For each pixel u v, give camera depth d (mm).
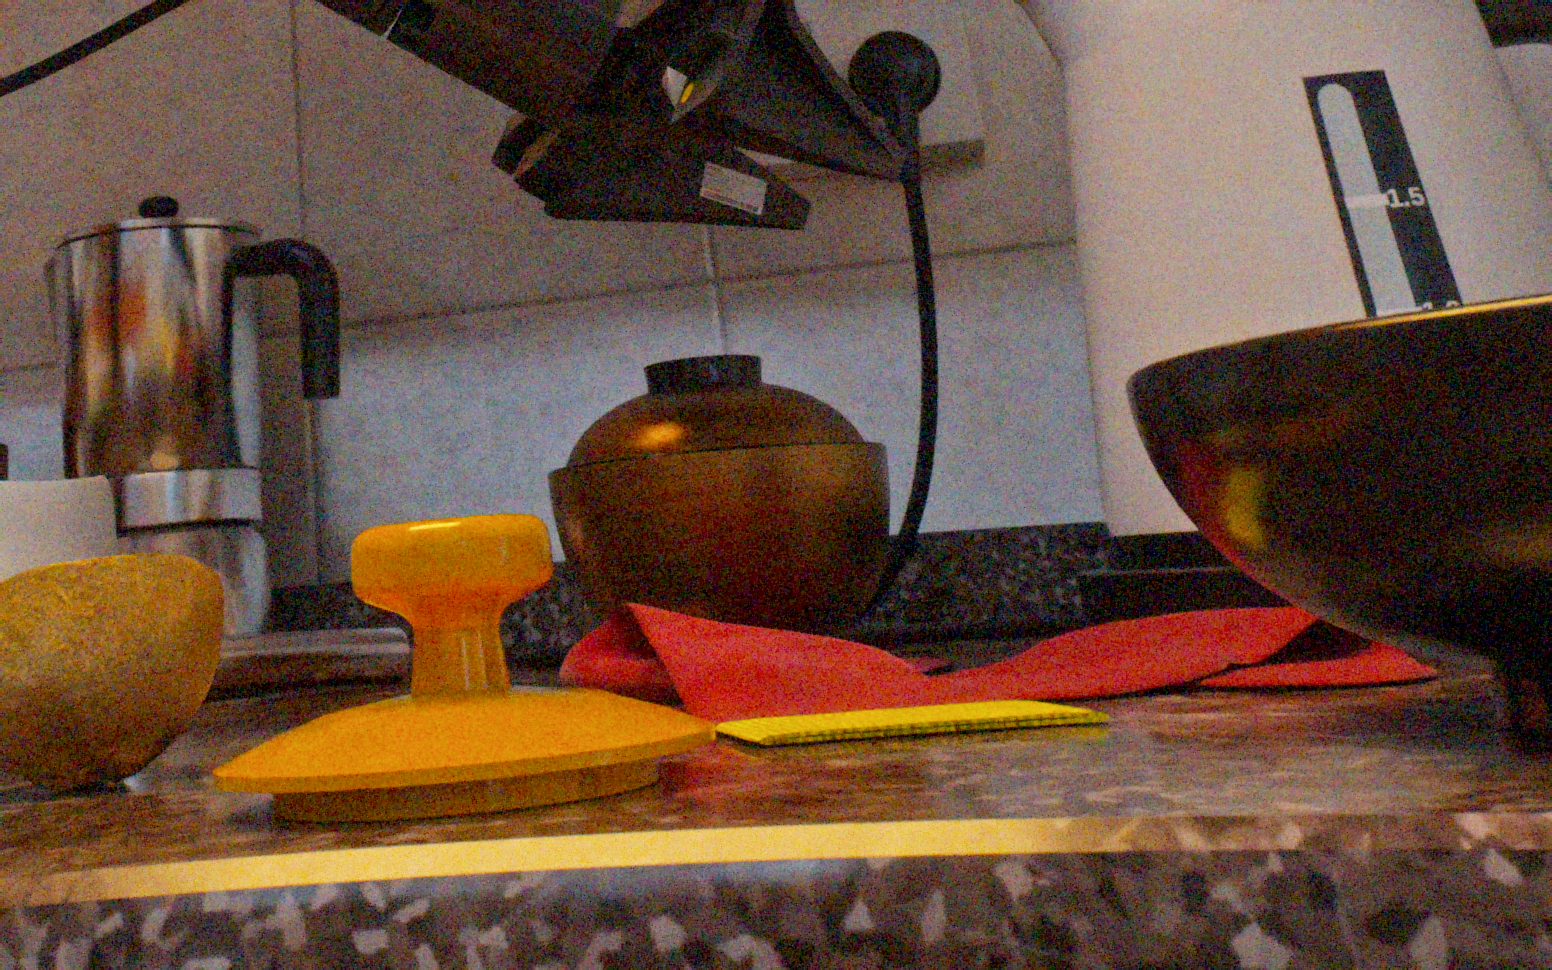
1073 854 223
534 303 868
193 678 390
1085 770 275
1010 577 765
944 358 815
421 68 916
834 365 826
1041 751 304
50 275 837
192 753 458
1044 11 636
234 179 925
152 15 583
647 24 555
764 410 599
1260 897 217
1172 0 604
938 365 815
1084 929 220
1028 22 845
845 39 825
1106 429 604
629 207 603
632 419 609
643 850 236
